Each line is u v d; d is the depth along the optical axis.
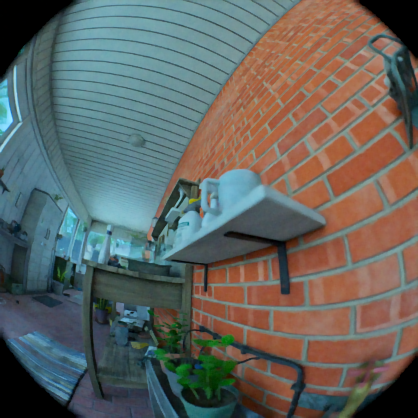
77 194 3.199
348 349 0.114
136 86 1.268
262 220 0.240
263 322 0.321
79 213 3.573
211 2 0.460
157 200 3.576
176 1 0.412
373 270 0.147
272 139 0.487
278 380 0.186
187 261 0.641
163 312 1.212
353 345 0.110
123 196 3.415
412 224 0.093
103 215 4.501
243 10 0.533
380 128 0.154
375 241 0.159
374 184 0.177
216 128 1.120
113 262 0.750
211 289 0.595
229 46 0.935
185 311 0.686
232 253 0.464
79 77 0.886
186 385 0.162
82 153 2.054
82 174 2.564
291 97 0.425
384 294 0.111
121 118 1.628
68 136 1.642
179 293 0.740
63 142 1.712
